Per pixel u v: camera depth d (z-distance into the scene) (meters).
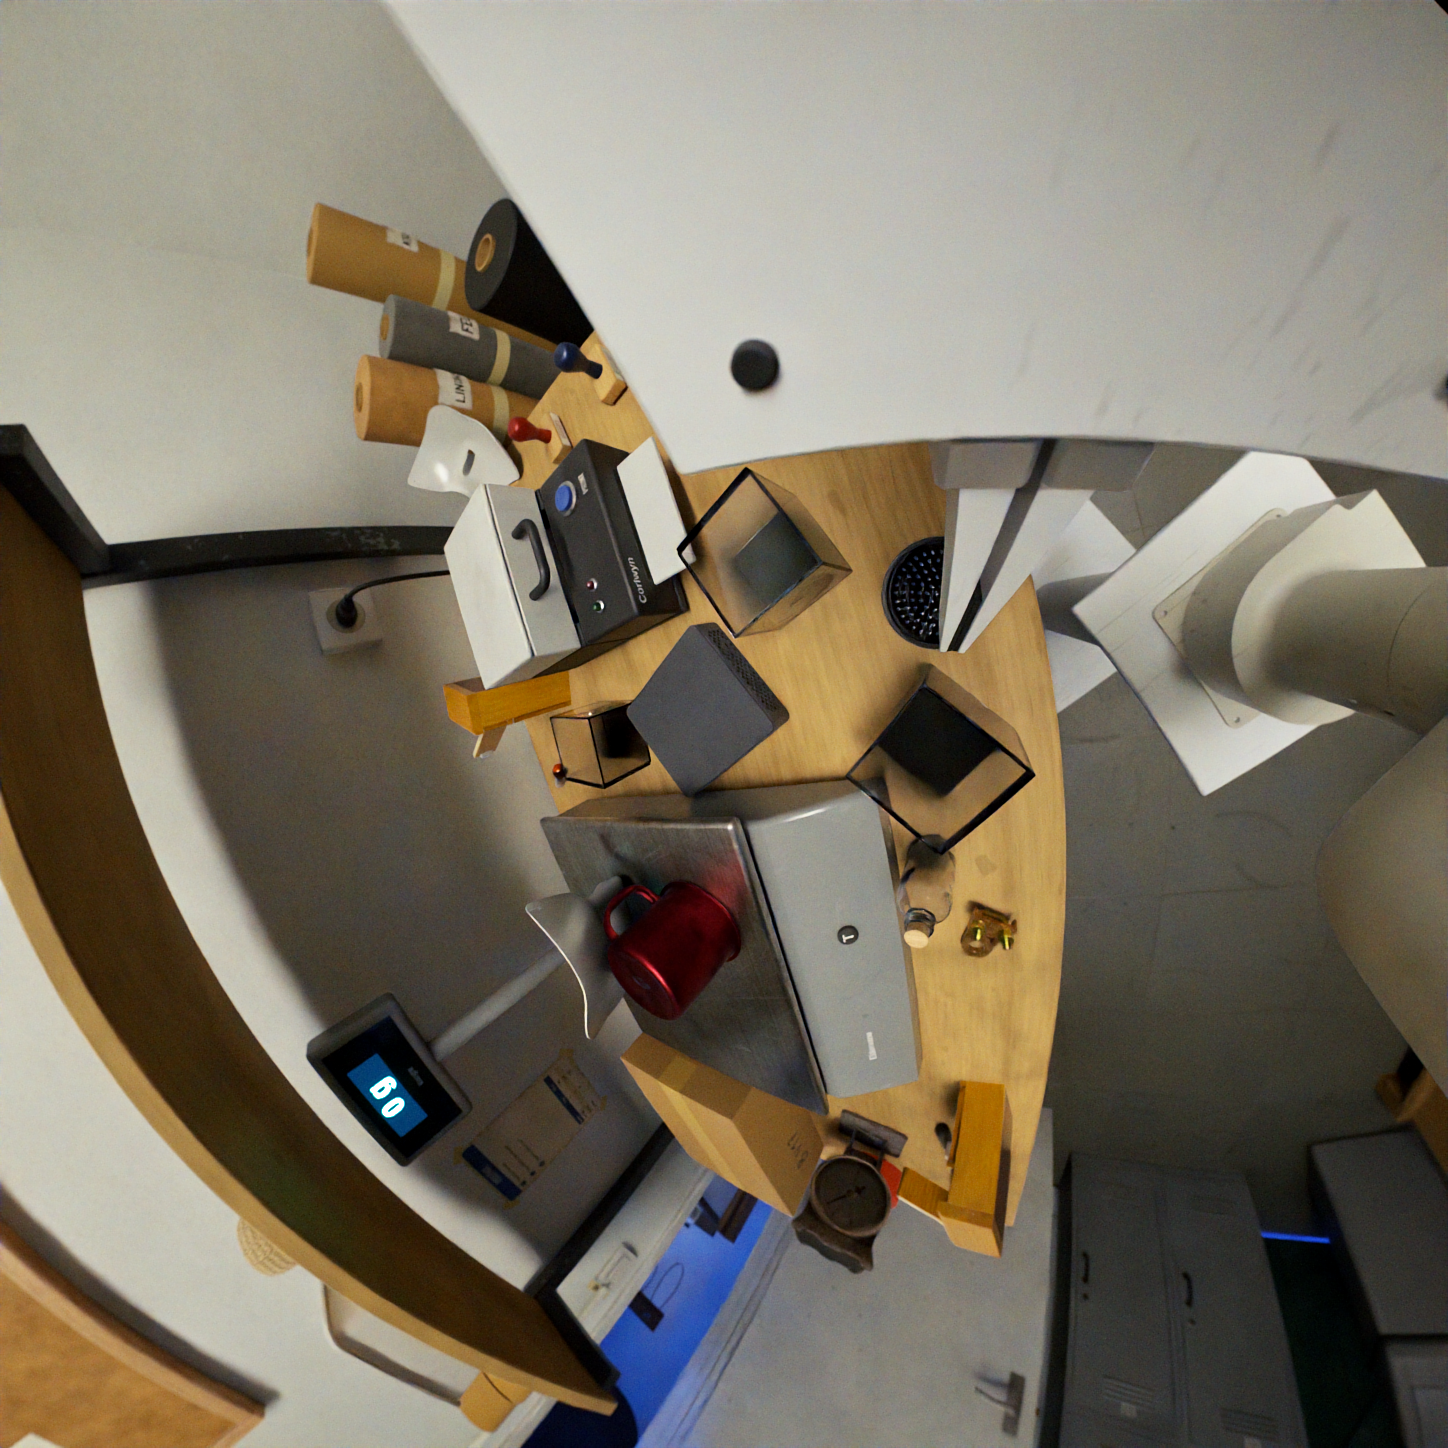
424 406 0.375
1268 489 0.138
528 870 0.596
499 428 0.468
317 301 0.366
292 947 0.326
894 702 0.270
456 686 0.420
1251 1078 0.559
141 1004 0.129
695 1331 0.967
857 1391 0.450
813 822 0.269
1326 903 0.063
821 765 0.323
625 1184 0.535
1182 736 0.222
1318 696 0.108
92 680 0.182
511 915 0.557
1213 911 0.633
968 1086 0.309
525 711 0.456
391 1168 0.323
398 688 0.482
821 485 0.251
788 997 0.289
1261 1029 0.547
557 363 0.271
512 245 0.229
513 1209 0.413
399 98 0.183
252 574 0.339
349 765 0.419
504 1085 0.475
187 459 0.267
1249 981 0.573
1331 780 0.417
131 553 0.214
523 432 0.334
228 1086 0.169
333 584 0.420
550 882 0.622
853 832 0.267
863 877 0.272
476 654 0.365
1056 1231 0.897
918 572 0.223
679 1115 0.489
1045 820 0.225
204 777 0.287
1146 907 0.750
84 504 0.184
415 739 0.493
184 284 0.215
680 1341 0.931
